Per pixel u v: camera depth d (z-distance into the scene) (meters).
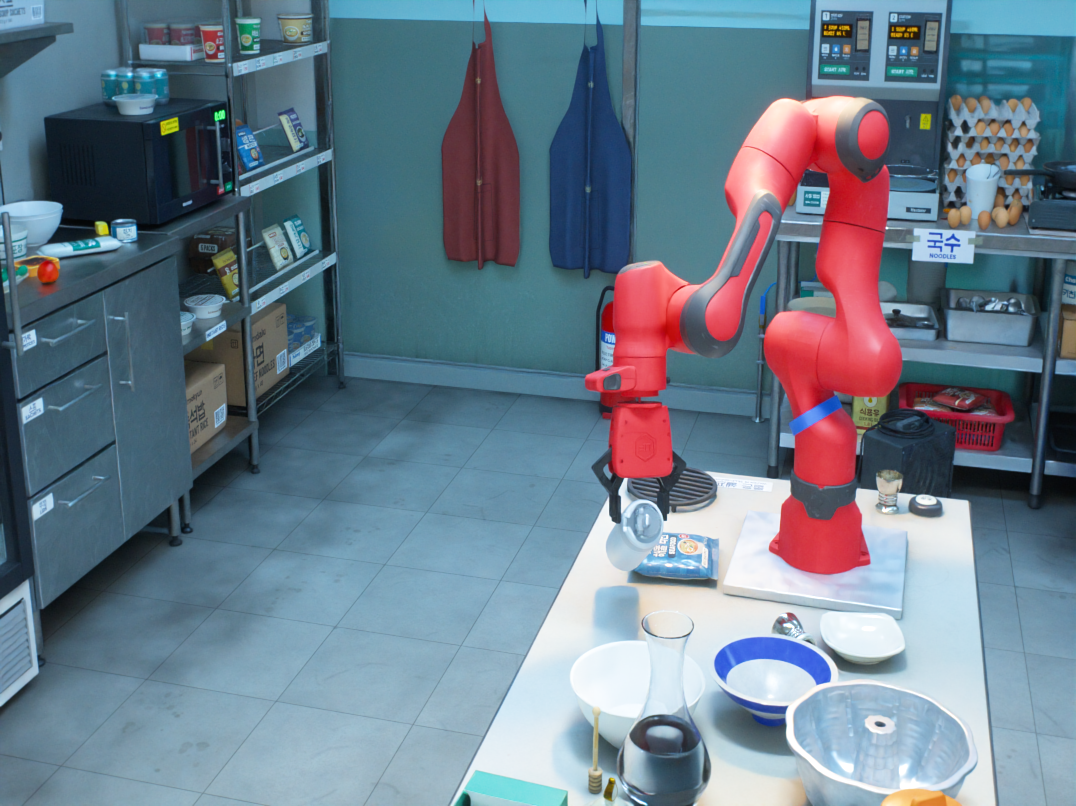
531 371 5.789
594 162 5.422
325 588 4.154
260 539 4.471
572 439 5.301
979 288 7.362
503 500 4.762
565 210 5.502
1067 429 4.912
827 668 1.980
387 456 5.138
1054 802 3.170
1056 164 4.622
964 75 5.099
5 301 3.499
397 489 4.851
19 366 3.472
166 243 4.116
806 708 1.835
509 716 1.995
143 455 4.091
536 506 4.715
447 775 3.267
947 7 4.603
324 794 3.198
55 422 3.641
